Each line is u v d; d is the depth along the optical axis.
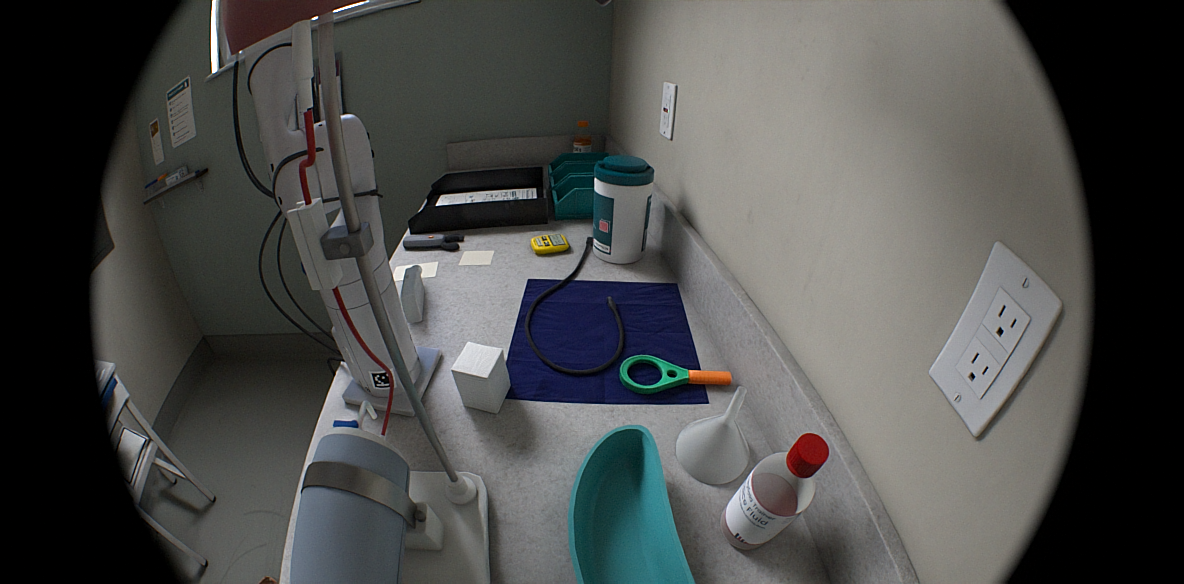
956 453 0.156
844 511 0.252
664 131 0.723
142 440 0.481
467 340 0.536
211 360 1.408
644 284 0.671
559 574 0.279
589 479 0.343
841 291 0.304
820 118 0.298
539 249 0.737
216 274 1.207
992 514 0.103
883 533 0.199
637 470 0.369
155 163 0.761
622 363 0.493
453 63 1.028
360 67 0.950
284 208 0.251
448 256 0.734
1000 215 0.125
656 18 0.682
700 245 0.590
